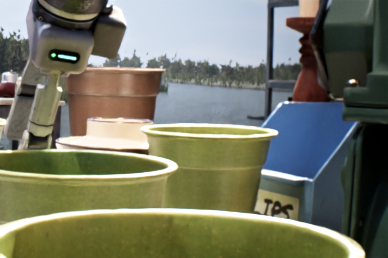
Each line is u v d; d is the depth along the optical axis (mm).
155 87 1289
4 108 3713
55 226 291
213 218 300
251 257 289
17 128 582
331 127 887
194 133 765
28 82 566
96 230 300
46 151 511
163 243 303
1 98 3886
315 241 266
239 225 295
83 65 502
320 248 262
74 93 1291
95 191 406
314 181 713
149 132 690
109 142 779
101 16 510
